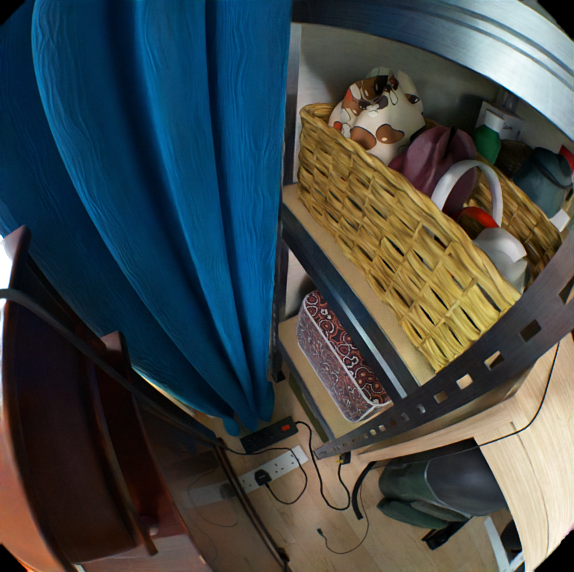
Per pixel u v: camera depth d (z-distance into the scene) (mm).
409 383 244
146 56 112
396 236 230
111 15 119
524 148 447
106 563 104
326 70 316
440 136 203
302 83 322
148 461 178
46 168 171
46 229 177
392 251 237
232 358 432
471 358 160
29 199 150
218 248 261
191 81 138
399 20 101
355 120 260
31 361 102
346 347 495
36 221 163
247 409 763
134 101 204
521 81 62
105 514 92
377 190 225
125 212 188
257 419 899
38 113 137
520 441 225
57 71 78
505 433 252
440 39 88
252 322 444
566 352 249
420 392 228
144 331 389
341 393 525
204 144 182
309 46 277
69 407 124
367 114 241
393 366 263
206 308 496
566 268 79
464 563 454
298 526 683
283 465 791
